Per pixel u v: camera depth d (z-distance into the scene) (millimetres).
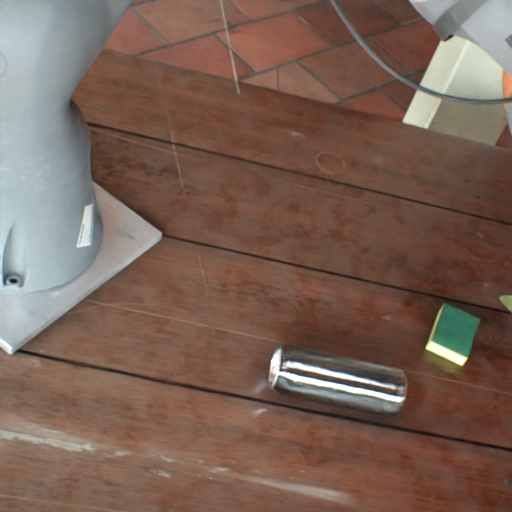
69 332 1187
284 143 1547
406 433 1215
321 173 1519
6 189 1094
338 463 1158
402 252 1443
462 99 747
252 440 1149
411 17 3466
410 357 1303
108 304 1232
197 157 1470
